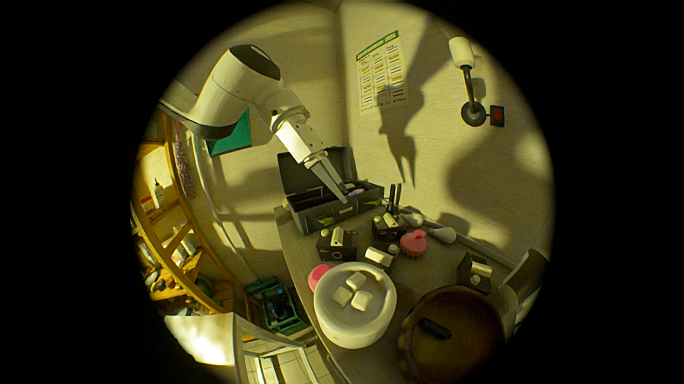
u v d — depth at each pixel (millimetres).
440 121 281
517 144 99
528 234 103
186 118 65
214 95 71
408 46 193
